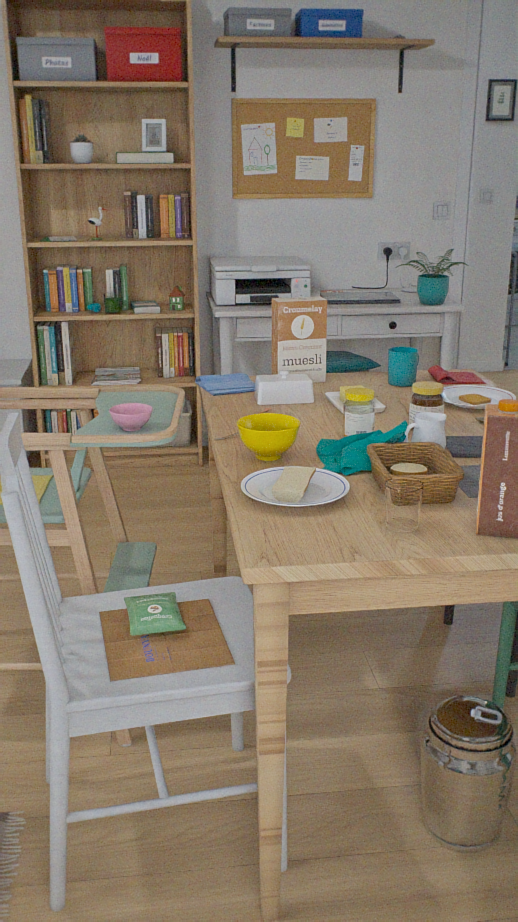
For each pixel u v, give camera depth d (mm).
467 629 2675
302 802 1967
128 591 1940
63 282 3846
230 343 3660
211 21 3748
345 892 1728
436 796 1803
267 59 3822
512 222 5495
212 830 1886
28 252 3700
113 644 1725
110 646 1718
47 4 3503
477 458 1873
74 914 1680
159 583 2964
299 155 3955
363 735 2191
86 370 4135
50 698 1543
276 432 1803
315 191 4015
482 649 2568
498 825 1820
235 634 1767
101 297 4035
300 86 3874
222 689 1603
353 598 1466
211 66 3805
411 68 3905
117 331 4094
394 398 2327
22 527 1430
